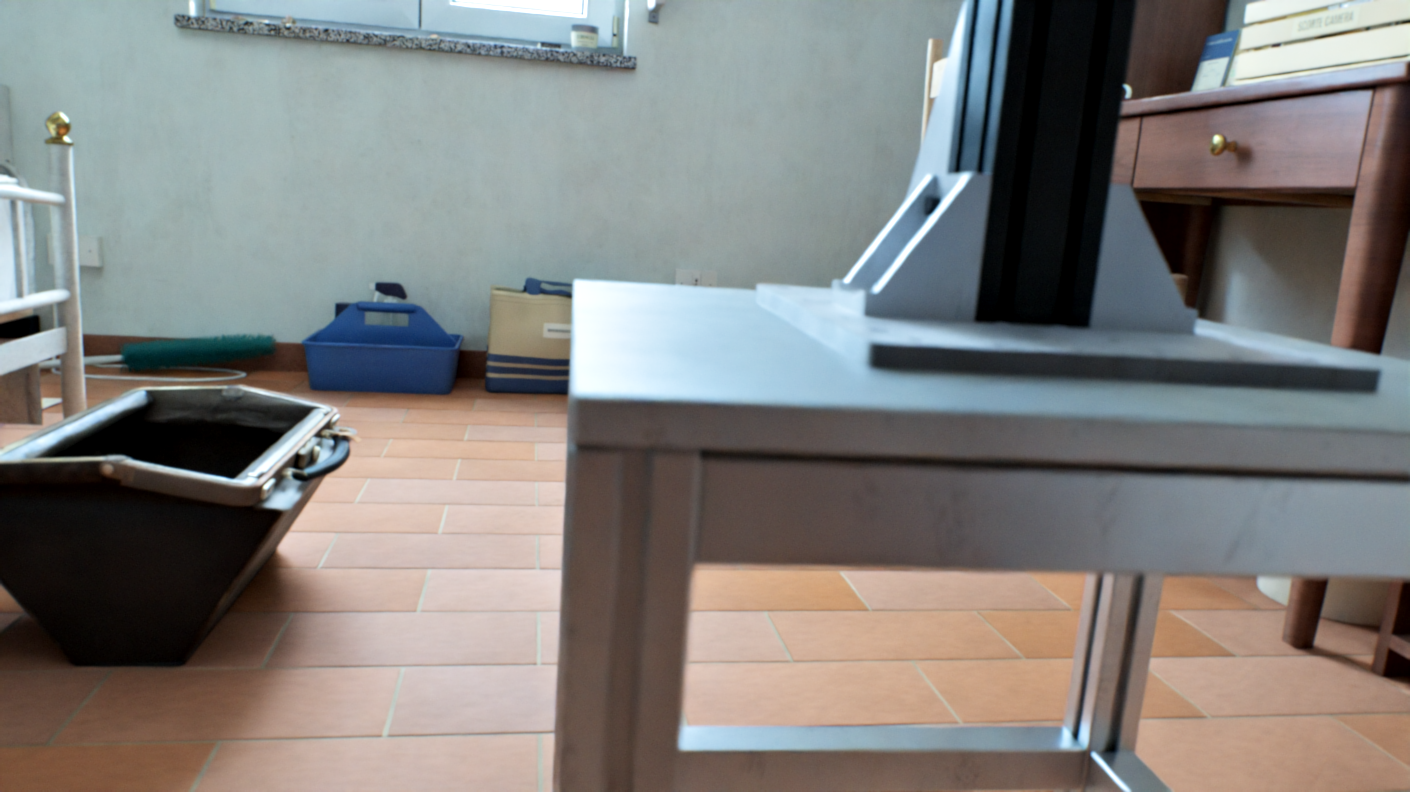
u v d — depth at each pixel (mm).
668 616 315
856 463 315
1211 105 1524
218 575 1071
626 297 593
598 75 2720
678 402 302
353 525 1565
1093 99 481
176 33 2534
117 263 2621
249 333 2710
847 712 1087
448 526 1591
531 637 1216
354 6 2678
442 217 2730
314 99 2617
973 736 780
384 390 2551
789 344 438
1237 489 333
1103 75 472
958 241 479
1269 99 1416
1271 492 335
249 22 2527
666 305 563
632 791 326
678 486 307
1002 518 324
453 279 2768
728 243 2872
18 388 1615
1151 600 751
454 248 2751
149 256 2630
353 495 1713
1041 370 396
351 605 1272
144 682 1048
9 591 1043
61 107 2526
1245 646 1337
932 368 390
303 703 1029
